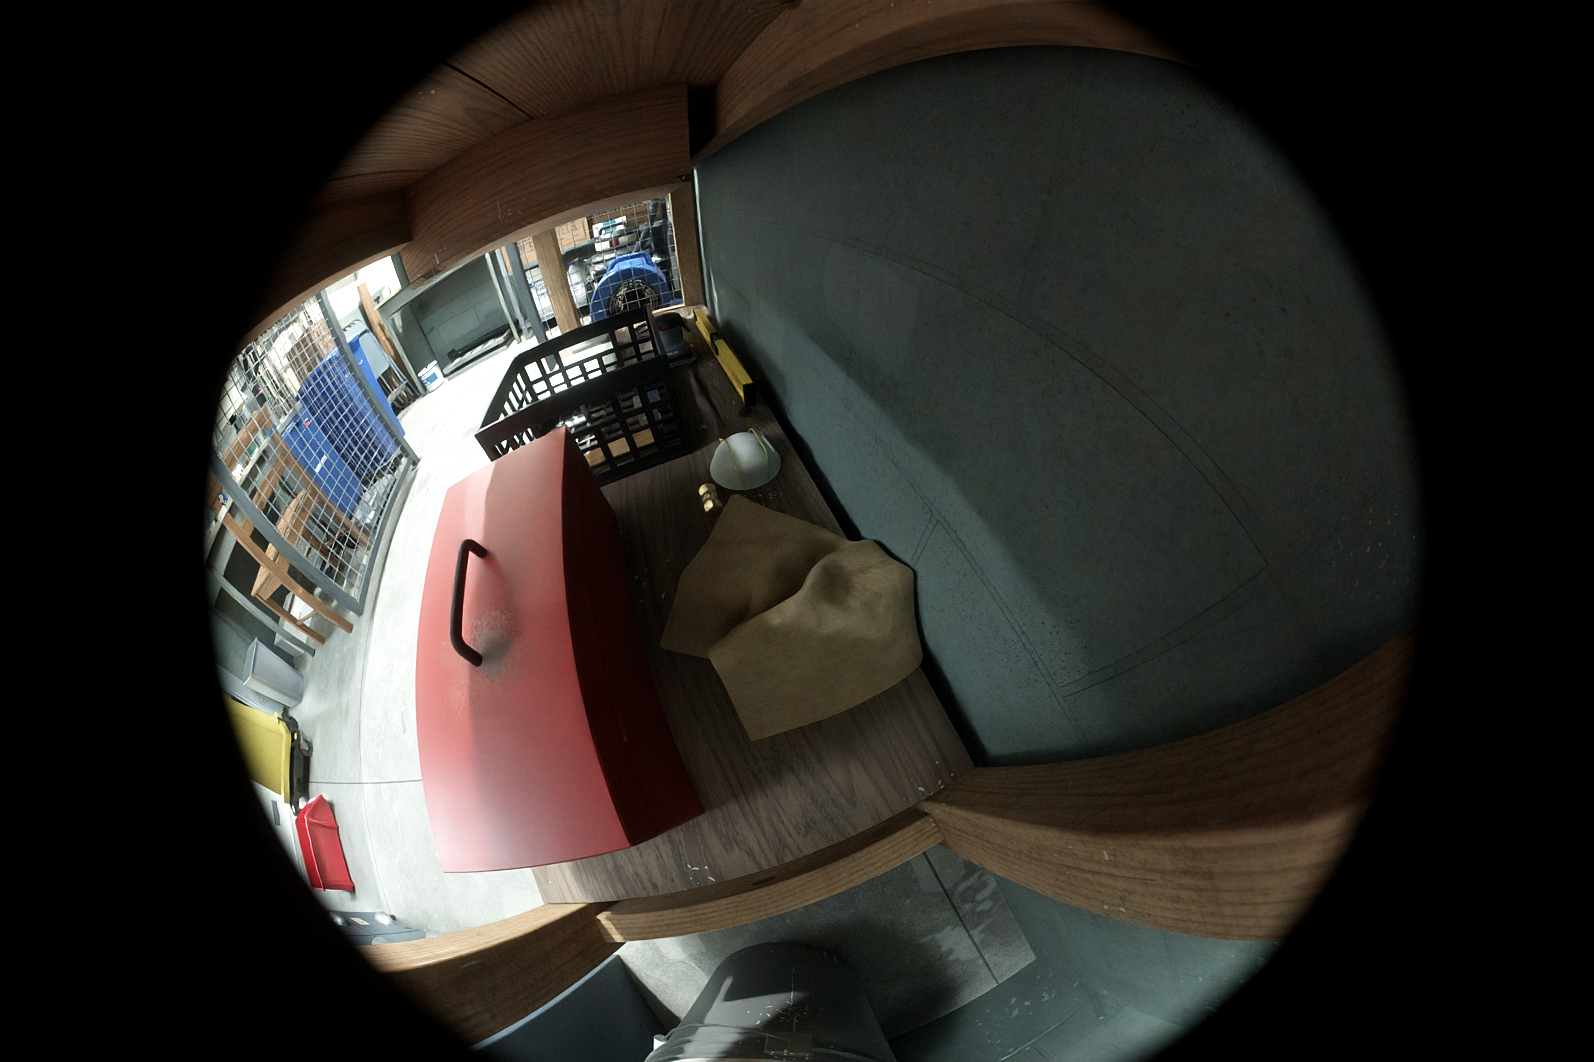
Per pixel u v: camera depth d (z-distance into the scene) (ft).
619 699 0.835
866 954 1.065
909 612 1.378
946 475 0.988
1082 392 0.499
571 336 1.811
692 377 2.506
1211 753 0.238
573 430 2.097
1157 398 0.364
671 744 1.054
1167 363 0.322
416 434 3.738
